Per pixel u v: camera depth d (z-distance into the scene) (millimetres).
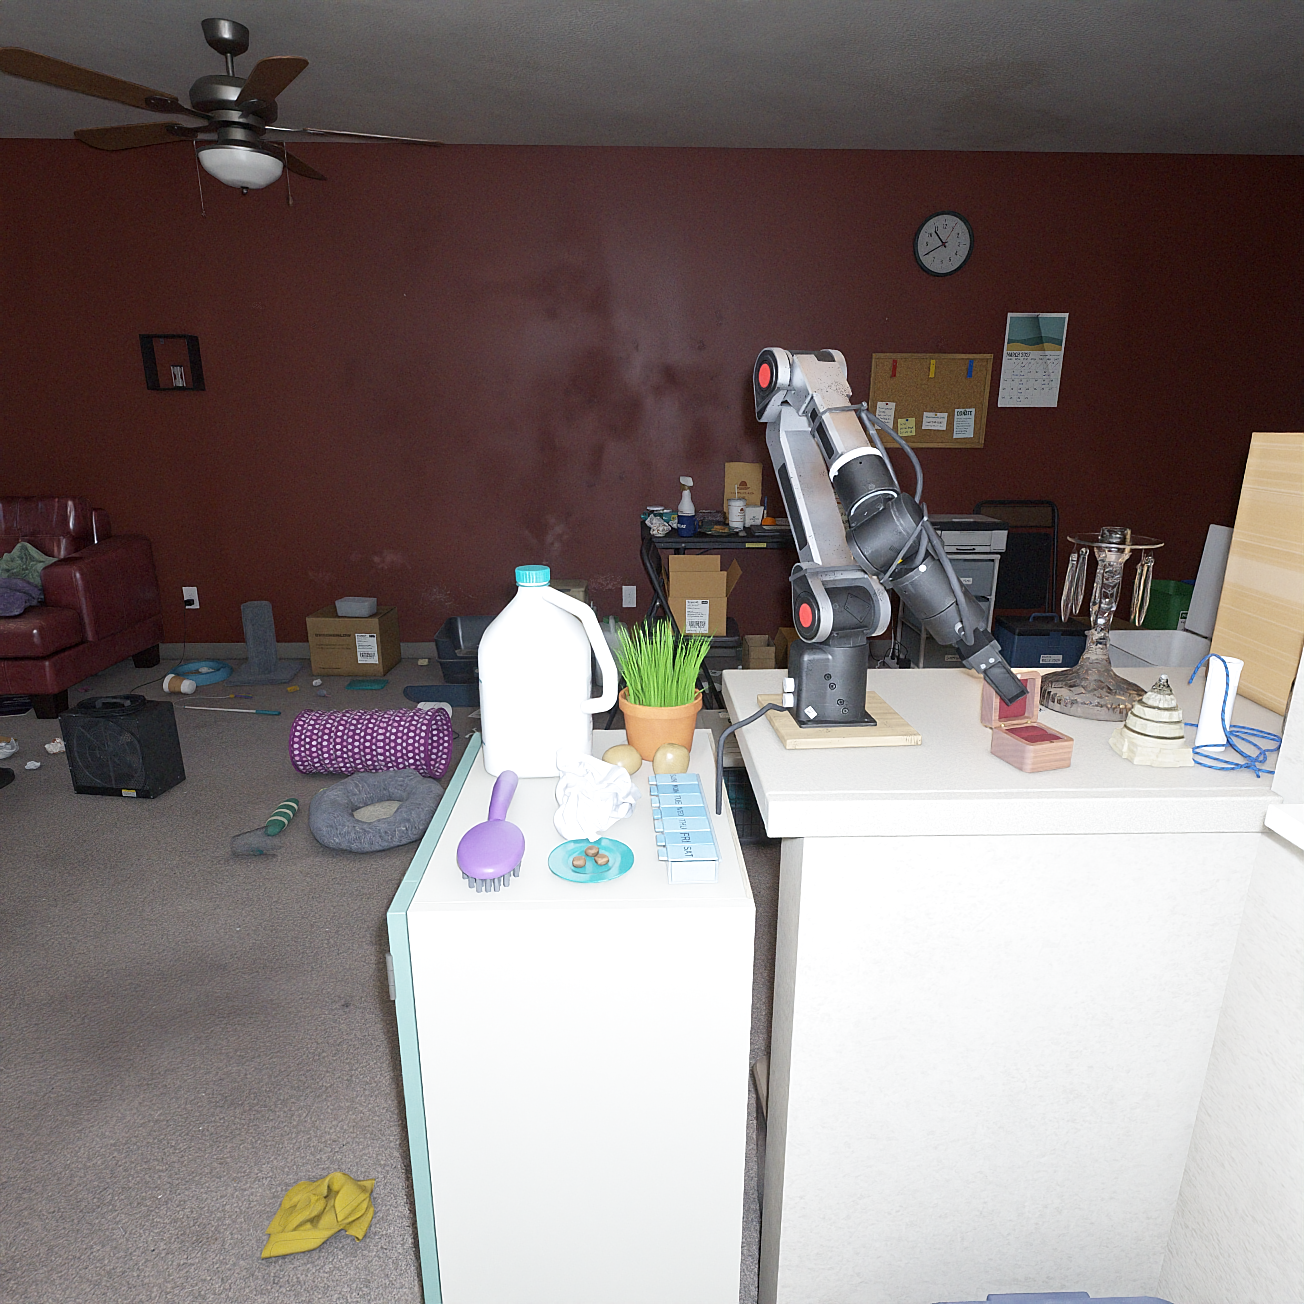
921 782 823
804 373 919
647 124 3499
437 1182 868
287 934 2085
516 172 3802
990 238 3939
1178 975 871
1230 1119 871
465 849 826
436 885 822
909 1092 903
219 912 2175
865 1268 972
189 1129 1520
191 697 3790
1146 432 4212
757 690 1092
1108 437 4213
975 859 826
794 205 3874
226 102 2584
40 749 3210
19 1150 1476
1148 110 3314
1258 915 831
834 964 855
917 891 834
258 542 4233
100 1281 1255
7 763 3082
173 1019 1794
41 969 1952
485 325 3979
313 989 1888
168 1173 1432
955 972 862
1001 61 2856
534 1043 823
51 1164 1449
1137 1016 884
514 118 3433
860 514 847
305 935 2082
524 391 4068
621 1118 852
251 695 3821
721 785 958
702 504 4246
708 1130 859
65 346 3950
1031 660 3918
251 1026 1774
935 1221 955
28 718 3530
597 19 2561
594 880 819
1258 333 4094
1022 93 3142
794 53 2798
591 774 974
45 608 3577
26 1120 1538
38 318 3912
